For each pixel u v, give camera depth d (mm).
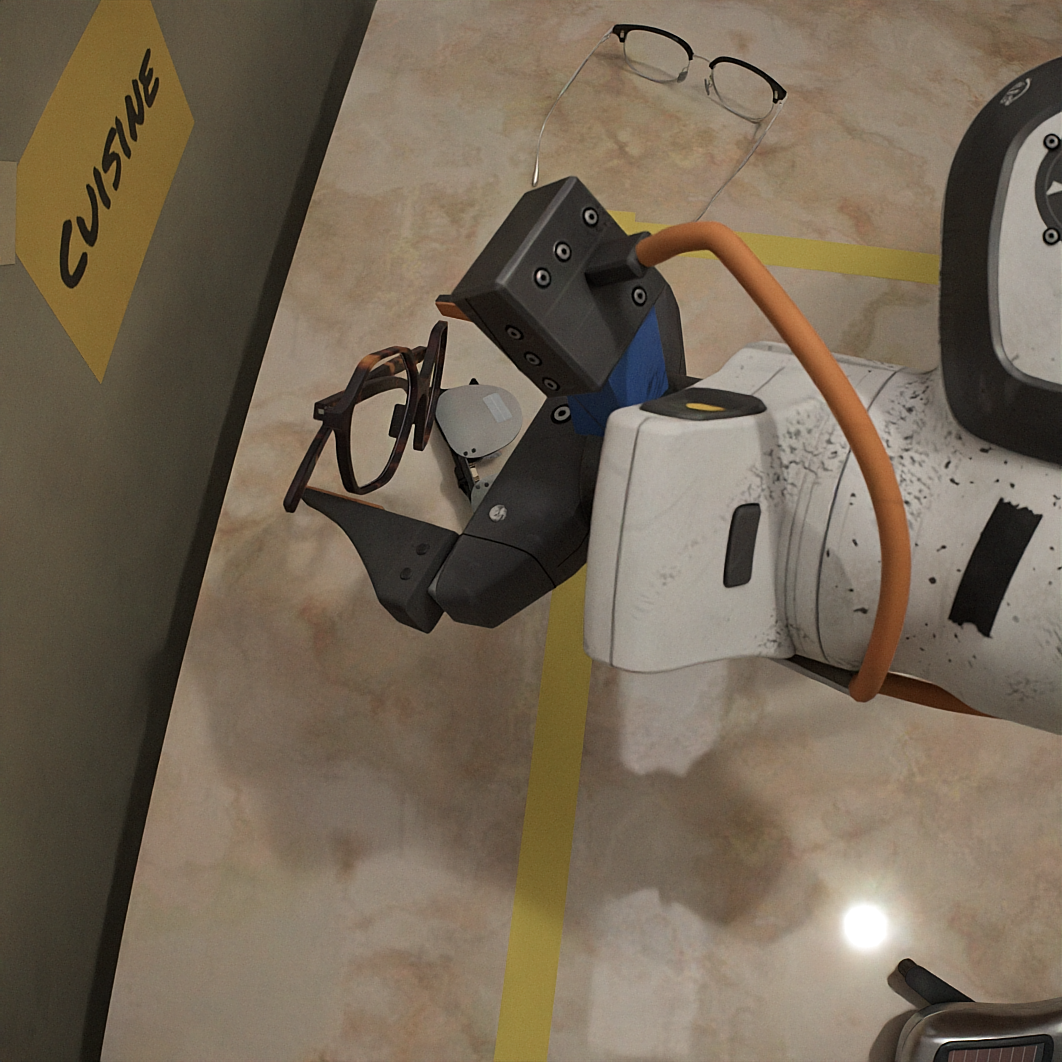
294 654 611
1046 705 252
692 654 274
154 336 679
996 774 568
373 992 532
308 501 398
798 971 529
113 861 667
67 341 565
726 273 713
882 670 269
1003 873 545
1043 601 241
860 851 554
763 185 746
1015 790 563
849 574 272
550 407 362
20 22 466
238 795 578
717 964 533
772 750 580
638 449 252
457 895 553
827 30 816
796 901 545
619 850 560
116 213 604
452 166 761
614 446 256
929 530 261
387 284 718
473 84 796
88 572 616
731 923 542
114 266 610
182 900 554
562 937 542
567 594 622
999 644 251
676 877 553
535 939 542
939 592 260
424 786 578
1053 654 243
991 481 252
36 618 556
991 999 516
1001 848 550
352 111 789
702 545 263
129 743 688
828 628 283
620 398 303
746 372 293
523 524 339
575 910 548
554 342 278
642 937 541
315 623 619
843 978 527
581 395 309
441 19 831
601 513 260
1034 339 234
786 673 598
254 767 584
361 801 575
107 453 629
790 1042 514
